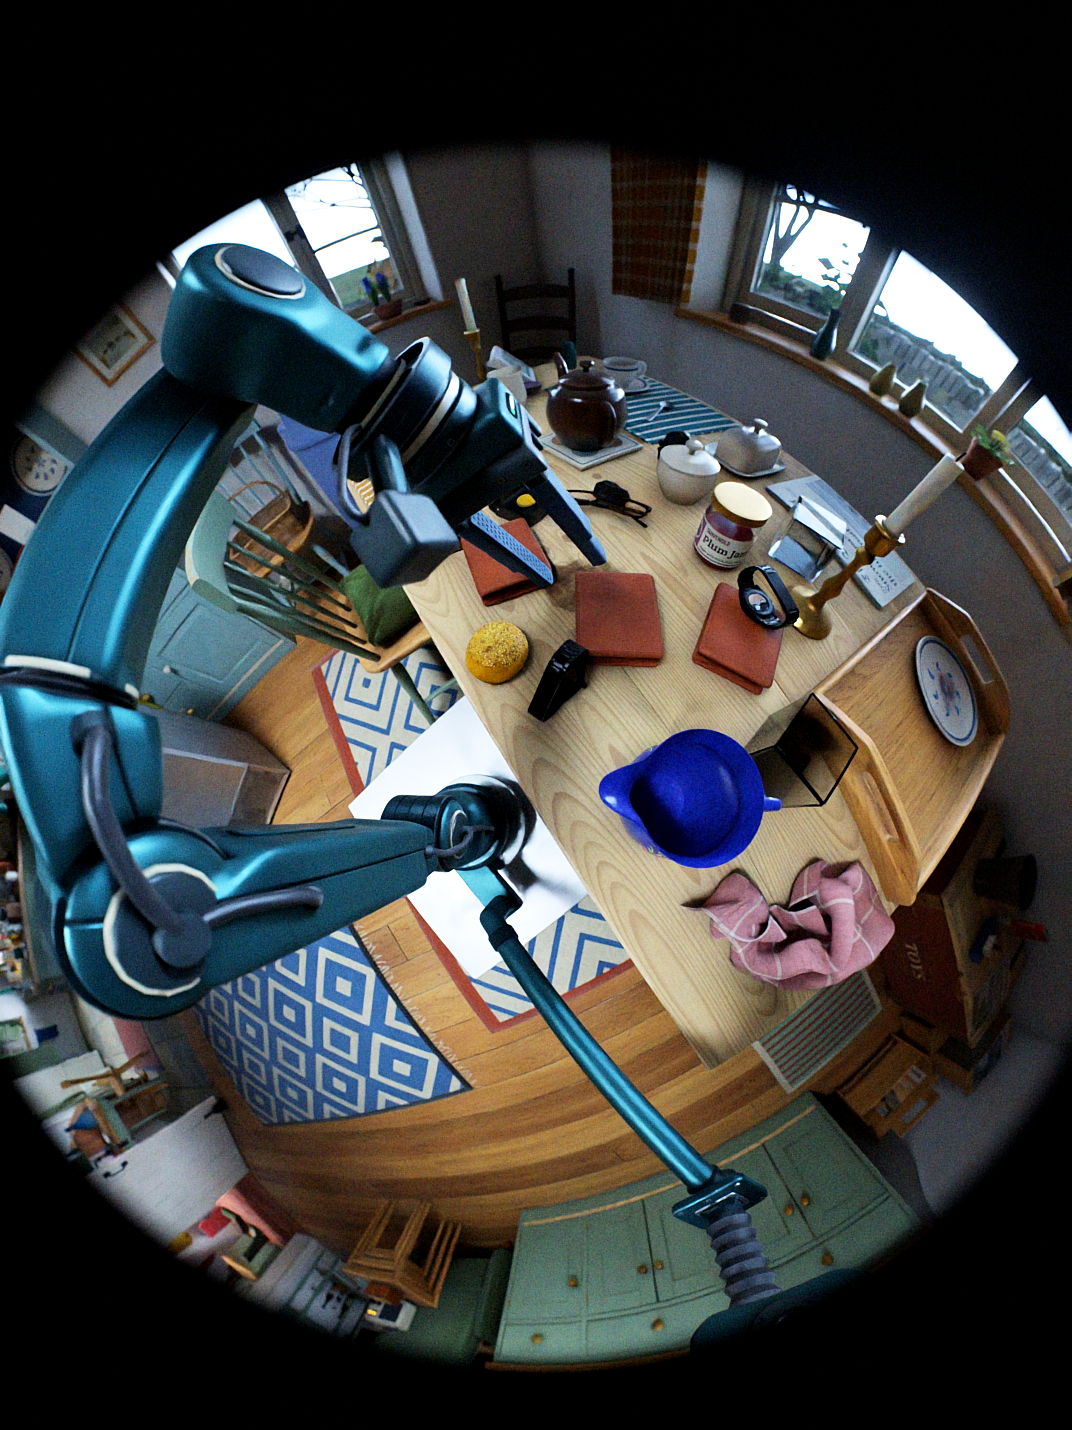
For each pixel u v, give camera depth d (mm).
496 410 82
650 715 321
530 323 660
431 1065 914
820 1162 361
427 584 389
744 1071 768
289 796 1203
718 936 257
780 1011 239
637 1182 674
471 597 375
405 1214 684
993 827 400
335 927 111
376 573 82
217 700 1237
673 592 345
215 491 358
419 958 1015
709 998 257
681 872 289
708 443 399
